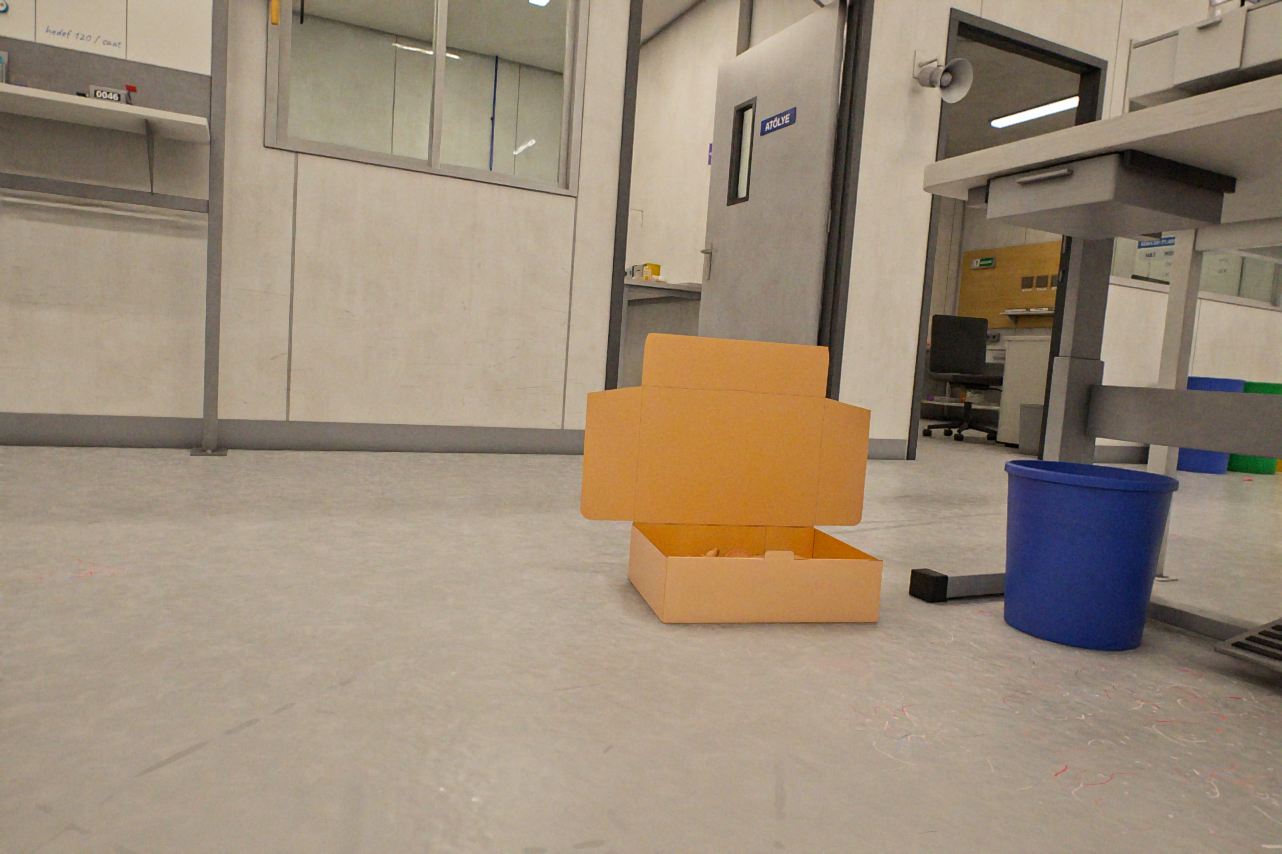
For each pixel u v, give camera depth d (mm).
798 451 1502
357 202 2832
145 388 2620
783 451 1495
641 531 1446
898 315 3921
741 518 1487
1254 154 1116
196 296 2654
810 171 3875
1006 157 1279
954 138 8072
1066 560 1228
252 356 2743
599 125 3179
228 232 2674
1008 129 7675
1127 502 1192
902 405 3991
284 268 2756
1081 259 1518
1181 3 4556
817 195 3822
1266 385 4612
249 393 2750
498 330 3093
